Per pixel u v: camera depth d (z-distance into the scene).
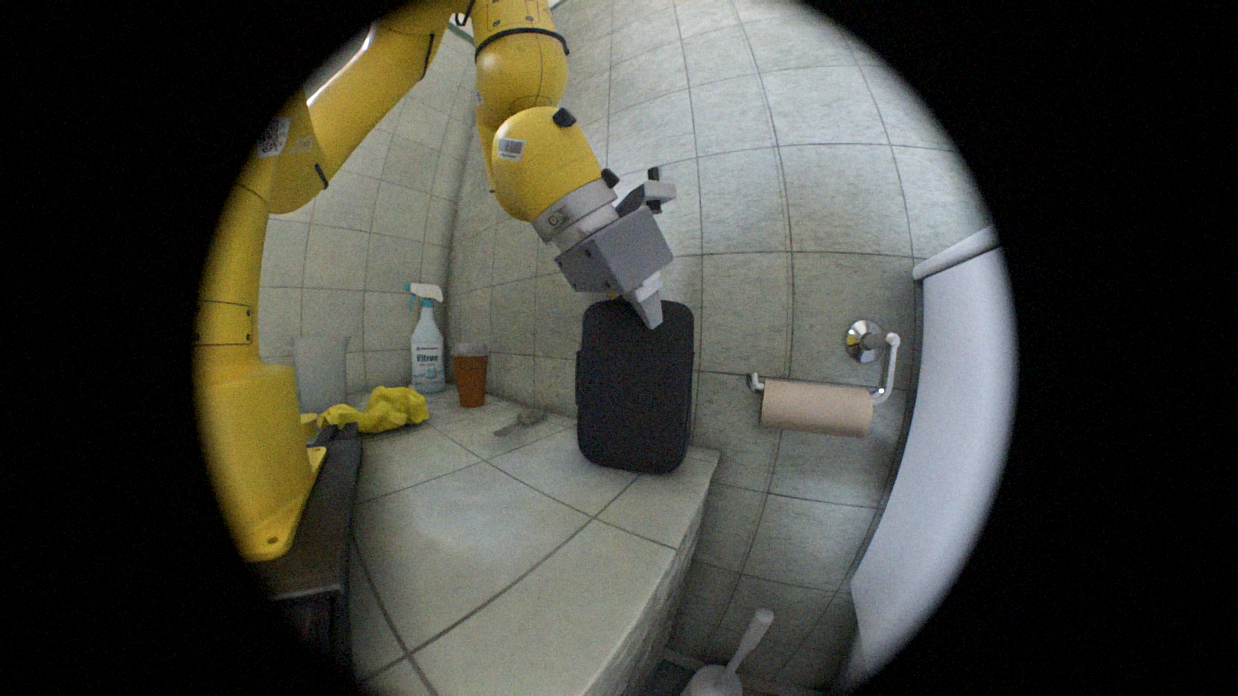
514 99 0.149
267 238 0.262
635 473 0.257
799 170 0.224
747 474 0.292
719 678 0.229
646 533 0.167
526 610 0.099
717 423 0.311
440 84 0.475
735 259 0.284
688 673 0.333
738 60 0.225
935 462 0.118
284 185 0.089
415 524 0.147
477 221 0.575
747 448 0.291
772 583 0.266
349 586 0.079
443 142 0.555
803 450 0.254
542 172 0.158
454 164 0.605
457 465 0.245
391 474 0.203
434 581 0.104
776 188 0.244
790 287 0.253
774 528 0.270
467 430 0.347
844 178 0.196
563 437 0.350
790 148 0.223
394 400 0.351
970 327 0.091
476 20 0.106
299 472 0.086
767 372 0.275
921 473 0.133
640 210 0.167
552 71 0.134
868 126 0.160
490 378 0.566
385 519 0.142
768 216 0.255
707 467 0.266
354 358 0.472
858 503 0.212
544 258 0.451
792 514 0.258
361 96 0.121
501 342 0.534
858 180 0.187
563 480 0.239
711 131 0.272
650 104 0.312
